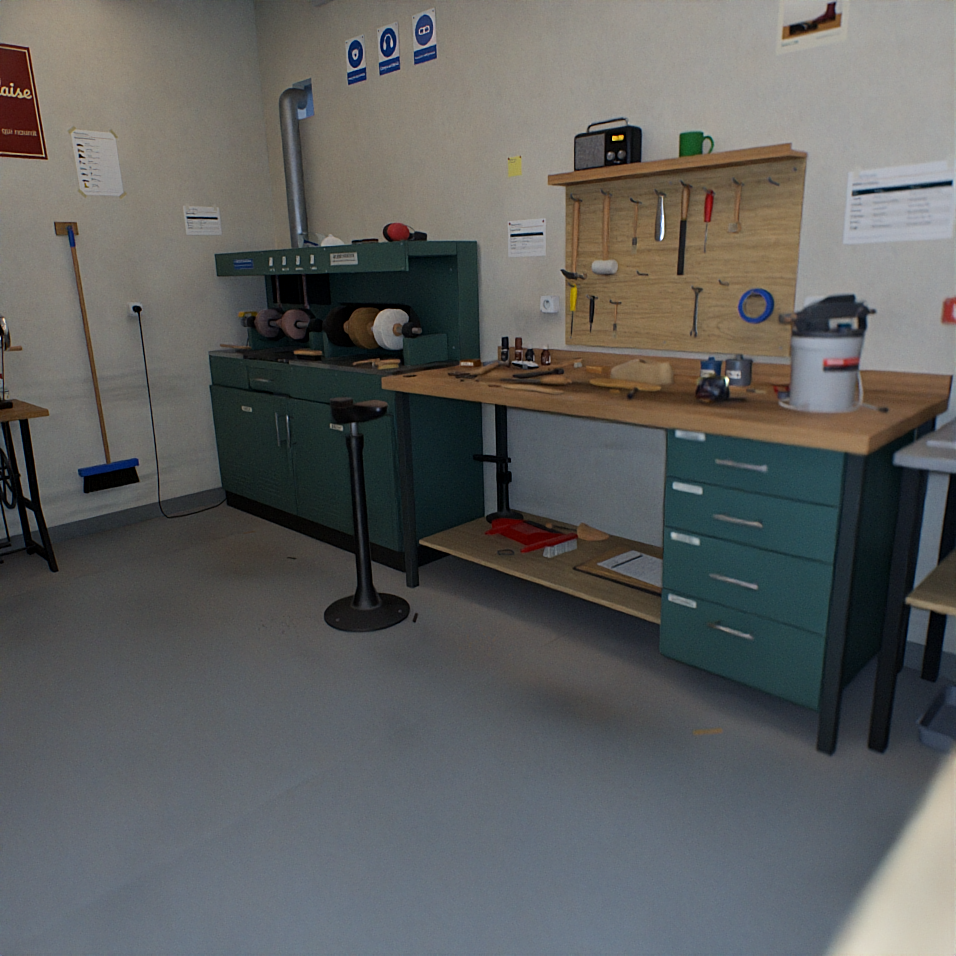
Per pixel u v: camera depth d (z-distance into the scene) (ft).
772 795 6.325
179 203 13.479
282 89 13.760
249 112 14.112
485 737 7.225
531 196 10.409
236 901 5.426
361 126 12.500
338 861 5.764
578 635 9.150
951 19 6.791
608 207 9.406
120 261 12.937
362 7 11.904
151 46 12.718
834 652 6.570
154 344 13.580
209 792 6.578
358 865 5.719
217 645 9.183
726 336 8.823
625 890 5.415
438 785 6.575
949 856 1.930
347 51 12.335
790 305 8.243
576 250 9.866
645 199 9.170
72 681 8.465
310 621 9.737
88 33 12.027
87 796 6.576
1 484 12.216
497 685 8.115
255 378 12.768
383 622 9.519
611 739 7.135
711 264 8.766
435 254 10.601
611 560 9.469
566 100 9.709
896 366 7.697
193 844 5.982
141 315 13.335
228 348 14.596
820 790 6.366
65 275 12.371
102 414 12.924
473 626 9.463
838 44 7.450
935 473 7.655
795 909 5.213
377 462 10.962
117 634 9.547
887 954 1.665
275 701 7.943
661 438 9.787
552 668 8.421
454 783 6.594
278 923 5.231
